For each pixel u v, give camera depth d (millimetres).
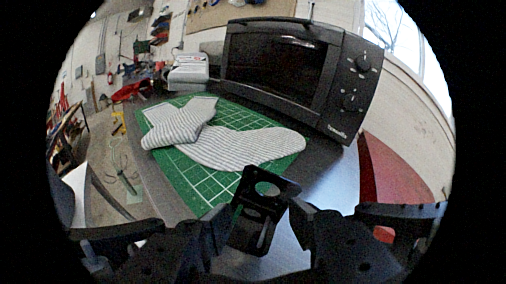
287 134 243
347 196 150
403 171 241
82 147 894
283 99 279
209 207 117
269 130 243
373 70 138
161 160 150
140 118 223
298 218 61
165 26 1077
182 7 843
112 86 2126
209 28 811
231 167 158
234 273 72
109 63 1619
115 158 1058
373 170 219
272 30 213
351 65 165
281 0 405
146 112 237
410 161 325
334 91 212
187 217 105
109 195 373
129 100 311
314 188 158
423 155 239
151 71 810
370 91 161
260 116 300
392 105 348
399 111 326
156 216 775
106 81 1845
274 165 179
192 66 375
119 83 2304
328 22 369
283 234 107
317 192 153
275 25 202
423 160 241
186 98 337
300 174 176
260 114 309
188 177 140
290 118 331
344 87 195
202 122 210
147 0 945
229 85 358
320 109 235
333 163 208
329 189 159
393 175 213
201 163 157
